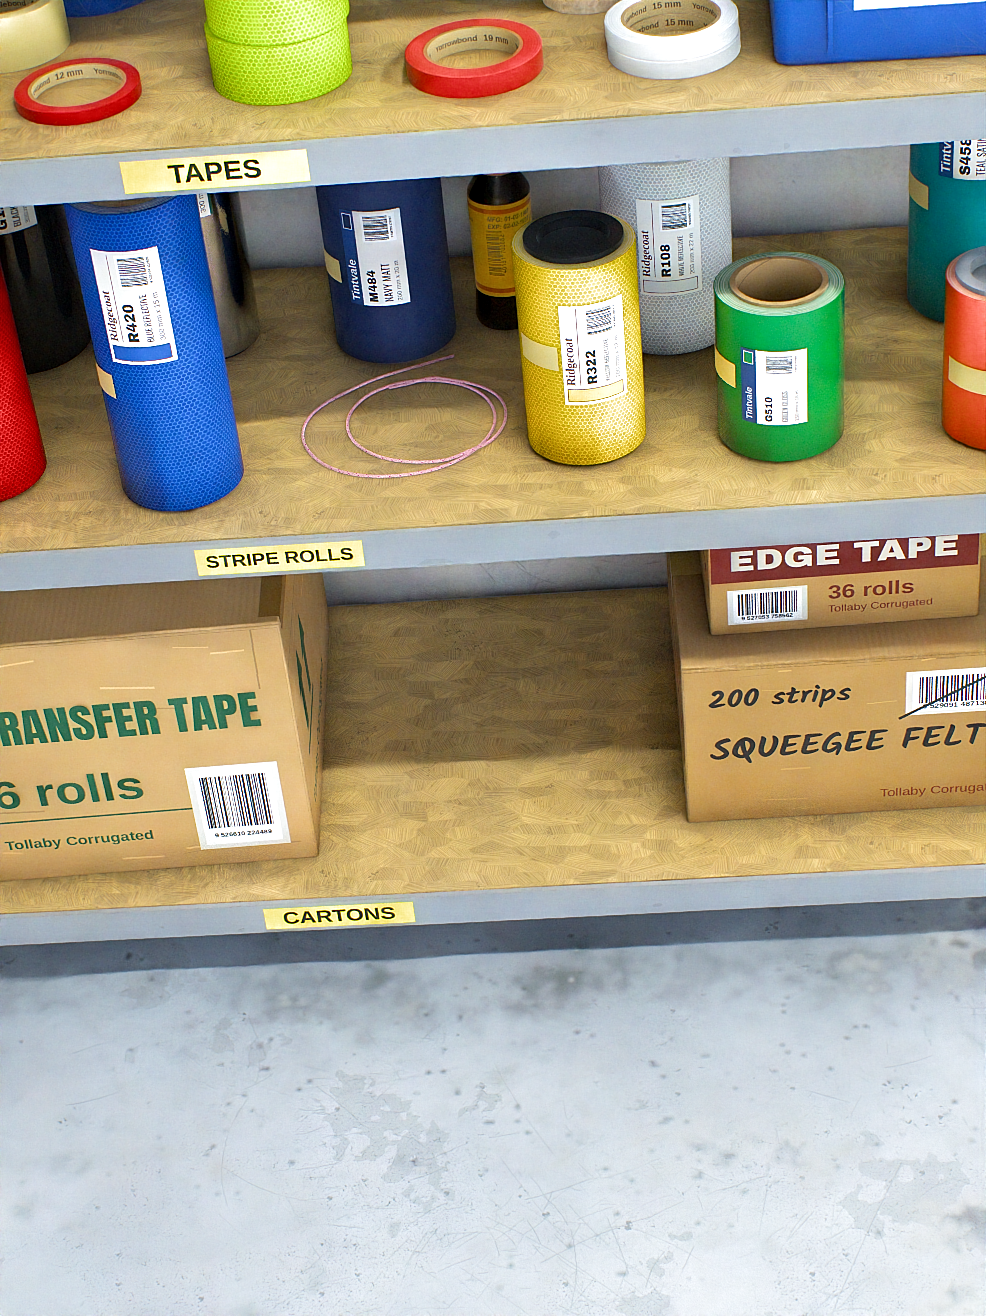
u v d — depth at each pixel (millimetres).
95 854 2534
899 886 2467
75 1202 2369
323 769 2651
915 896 2475
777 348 2170
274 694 2412
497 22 2083
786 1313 2200
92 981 2601
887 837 2494
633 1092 2418
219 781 2478
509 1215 2312
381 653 2801
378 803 2600
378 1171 2367
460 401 2374
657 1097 2410
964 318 2161
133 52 2144
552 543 2219
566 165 1992
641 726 2662
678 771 2600
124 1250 2318
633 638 2783
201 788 2483
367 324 2407
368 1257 2288
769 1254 2252
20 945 2653
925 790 2506
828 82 1985
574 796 2583
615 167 2299
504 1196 2330
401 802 2599
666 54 2002
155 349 2158
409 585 2880
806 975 2521
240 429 2368
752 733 2461
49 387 2459
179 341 2162
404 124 1990
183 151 1991
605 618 2817
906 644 2412
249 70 2022
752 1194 2307
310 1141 2404
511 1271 2262
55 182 2009
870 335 2405
